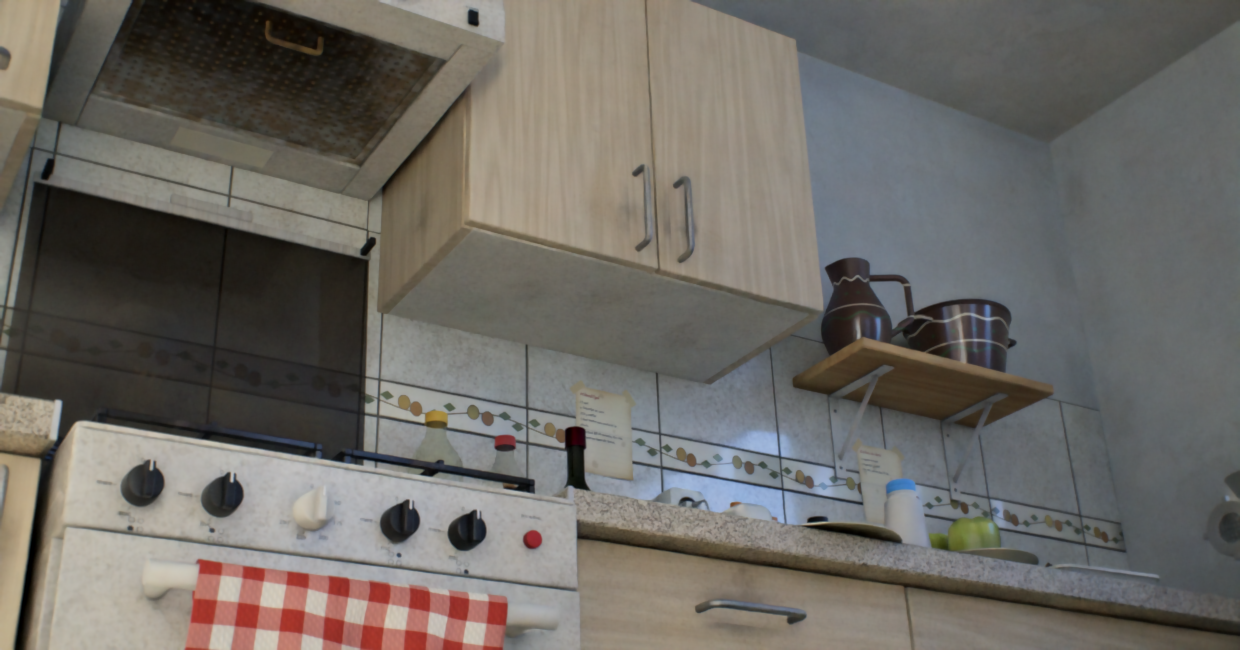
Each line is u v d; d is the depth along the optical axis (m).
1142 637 1.970
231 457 1.302
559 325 2.253
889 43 2.957
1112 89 3.132
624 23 2.262
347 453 1.414
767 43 2.427
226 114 2.045
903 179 2.989
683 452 2.397
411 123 2.069
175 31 1.871
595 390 2.350
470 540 1.367
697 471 2.397
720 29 2.377
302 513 1.297
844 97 2.993
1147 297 2.983
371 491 1.362
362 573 1.318
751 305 2.211
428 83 1.987
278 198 2.180
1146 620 1.993
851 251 2.816
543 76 2.125
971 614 1.817
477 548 1.398
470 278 2.101
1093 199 3.167
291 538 1.302
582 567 1.541
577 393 2.329
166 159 2.105
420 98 2.013
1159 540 2.835
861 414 2.545
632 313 2.223
